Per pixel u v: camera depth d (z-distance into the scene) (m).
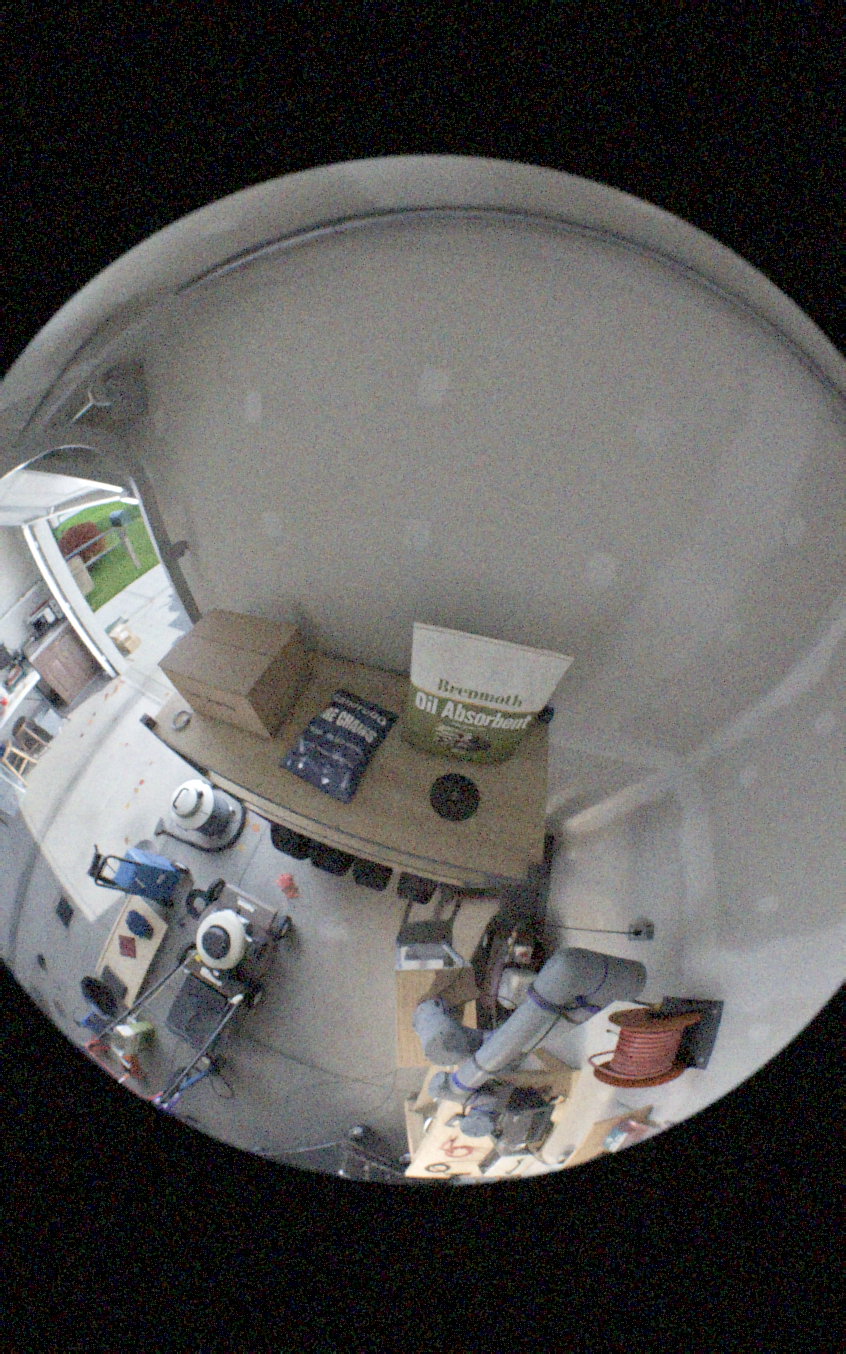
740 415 0.217
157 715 0.684
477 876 0.822
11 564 0.991
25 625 1.366
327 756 0.648
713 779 0.721
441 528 0.571
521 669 0.519
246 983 0.875
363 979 1.179
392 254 0.178
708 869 0.581
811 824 0.292
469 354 0.317
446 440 0.439
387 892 1.599
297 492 0.573
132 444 0.488
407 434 0.444
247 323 0.275
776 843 0.381
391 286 0.233
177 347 0.285
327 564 0.706
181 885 1.312
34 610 1.391
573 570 0.556
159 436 0.476
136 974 0.676
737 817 0.560
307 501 0.586
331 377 0.377
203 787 1.537
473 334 0.289
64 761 1.539
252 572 0.786
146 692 2.319
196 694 0.635
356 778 0.642
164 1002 0.653
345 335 0.311
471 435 0.423
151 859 1.145
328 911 1.455
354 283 0.228
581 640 0.672
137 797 1.626
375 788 0.661
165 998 0.681
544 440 0.396
